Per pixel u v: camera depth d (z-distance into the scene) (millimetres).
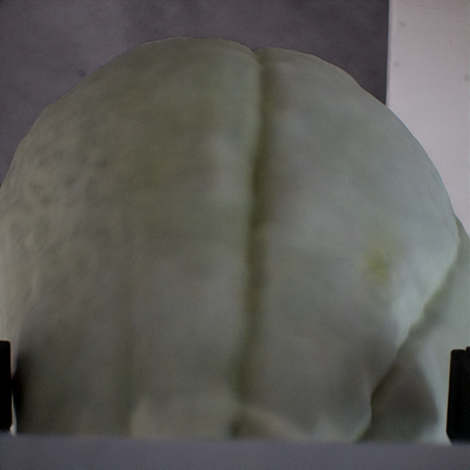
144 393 134
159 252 152
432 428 158
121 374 138
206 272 148
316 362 141
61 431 137
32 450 54
